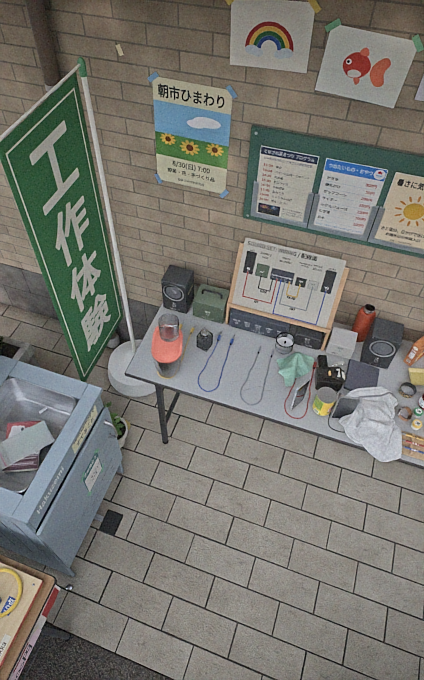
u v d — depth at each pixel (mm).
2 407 1954
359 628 2150
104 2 1583
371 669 2060
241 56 1560
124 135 1947
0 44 1831
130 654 2101
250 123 1723
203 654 2099
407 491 2514
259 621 2171
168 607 2209
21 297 3171
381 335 1995
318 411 1978
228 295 2244
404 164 1629
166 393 2880
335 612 2188
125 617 2186
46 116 1455
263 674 2056
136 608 2206
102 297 2188
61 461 1731
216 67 1616
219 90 1671
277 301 2113
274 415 1998
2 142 1309
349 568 2297
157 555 2341
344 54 1454
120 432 2559
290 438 2699
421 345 2044
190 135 1841
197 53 1603
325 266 1992
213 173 1935
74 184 1706
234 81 1631
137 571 2299
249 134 1756
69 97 1537
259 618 2178
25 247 2747
